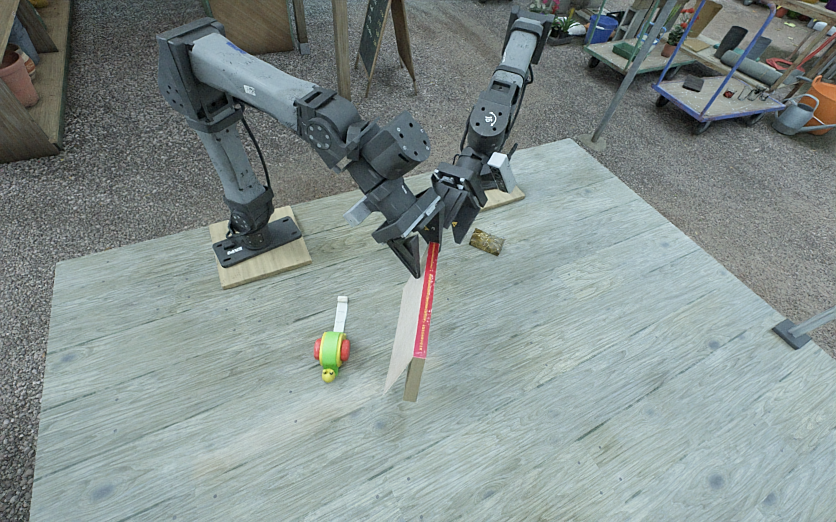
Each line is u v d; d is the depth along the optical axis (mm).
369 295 811
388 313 788
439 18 3992
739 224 2300
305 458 602
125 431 599
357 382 688
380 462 610
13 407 1252
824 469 679
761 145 2972
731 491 639
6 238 1670
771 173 2721
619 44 3381
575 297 868
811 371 809
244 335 723
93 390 632
